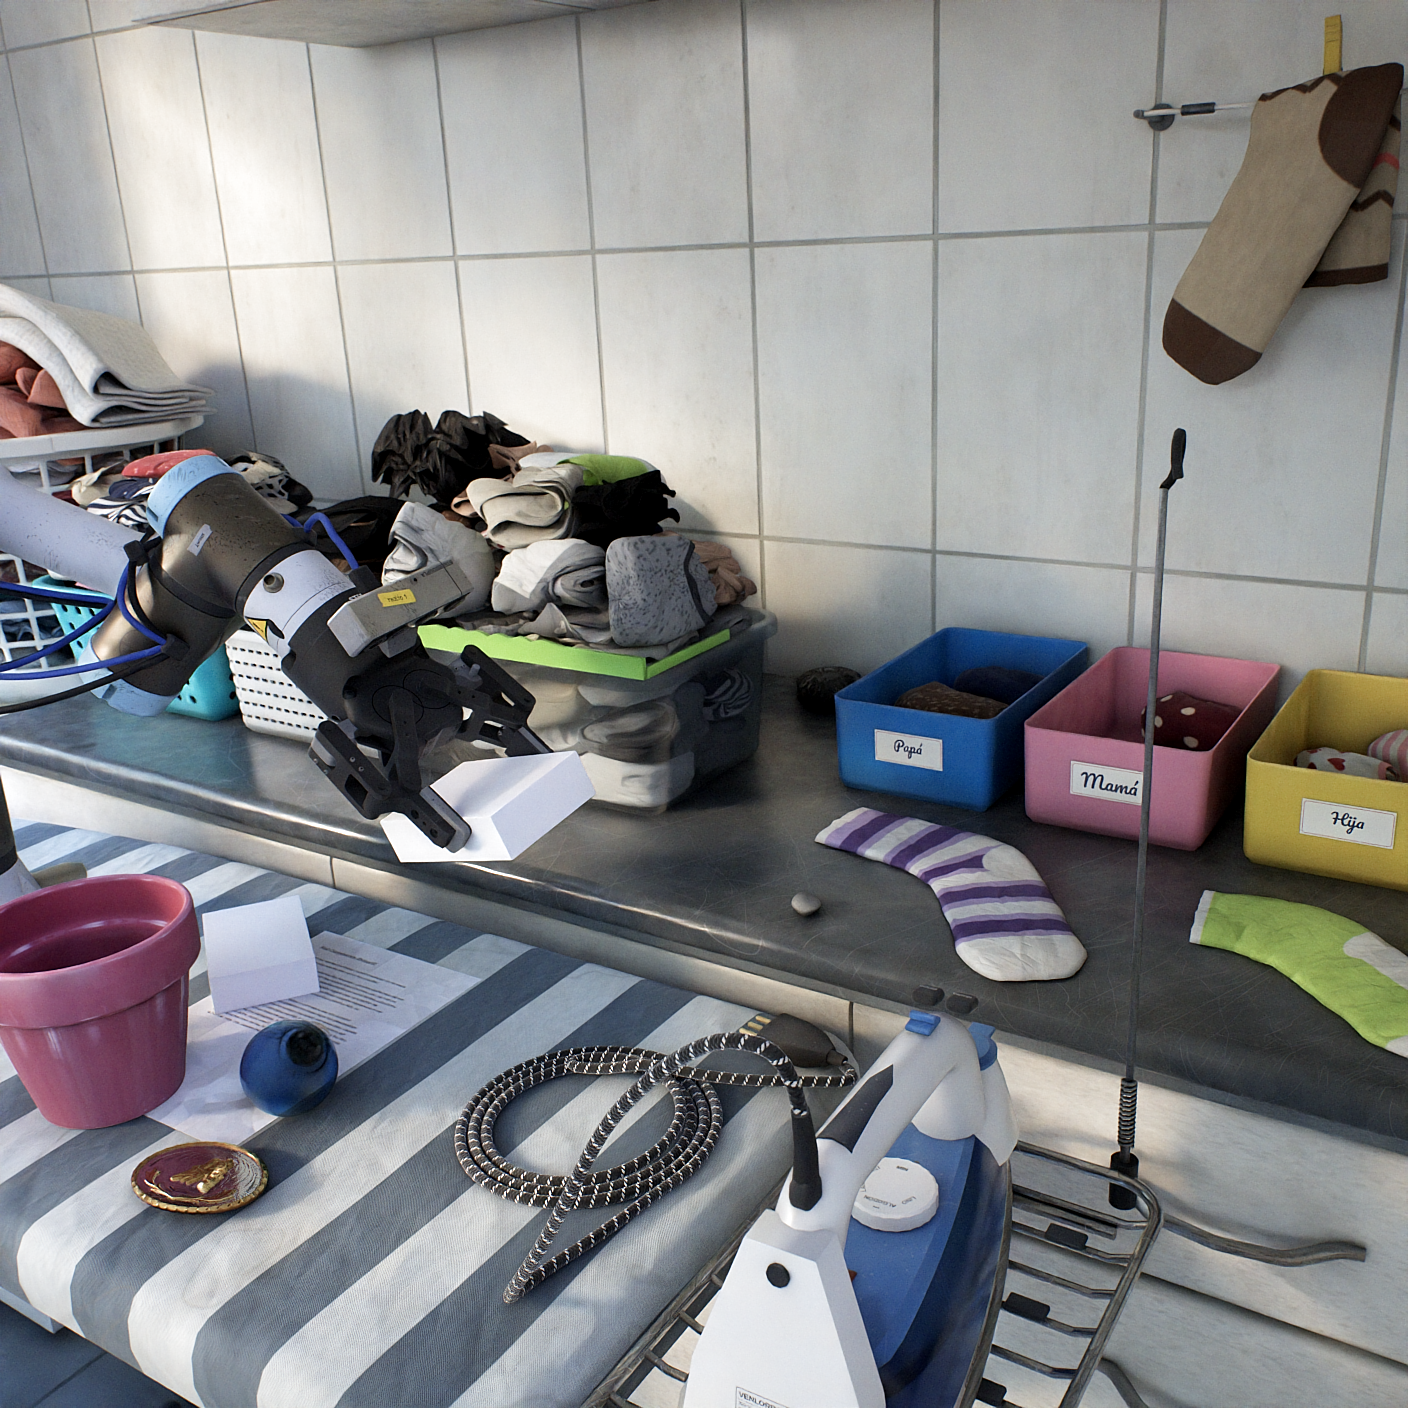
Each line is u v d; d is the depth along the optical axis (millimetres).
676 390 1521
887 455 1407
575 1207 792
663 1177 809
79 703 1574
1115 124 1199
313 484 1881
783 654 1547
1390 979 868
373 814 797
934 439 1376
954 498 1381
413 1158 845
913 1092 670
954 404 1352
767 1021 954
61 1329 1887
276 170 1749
